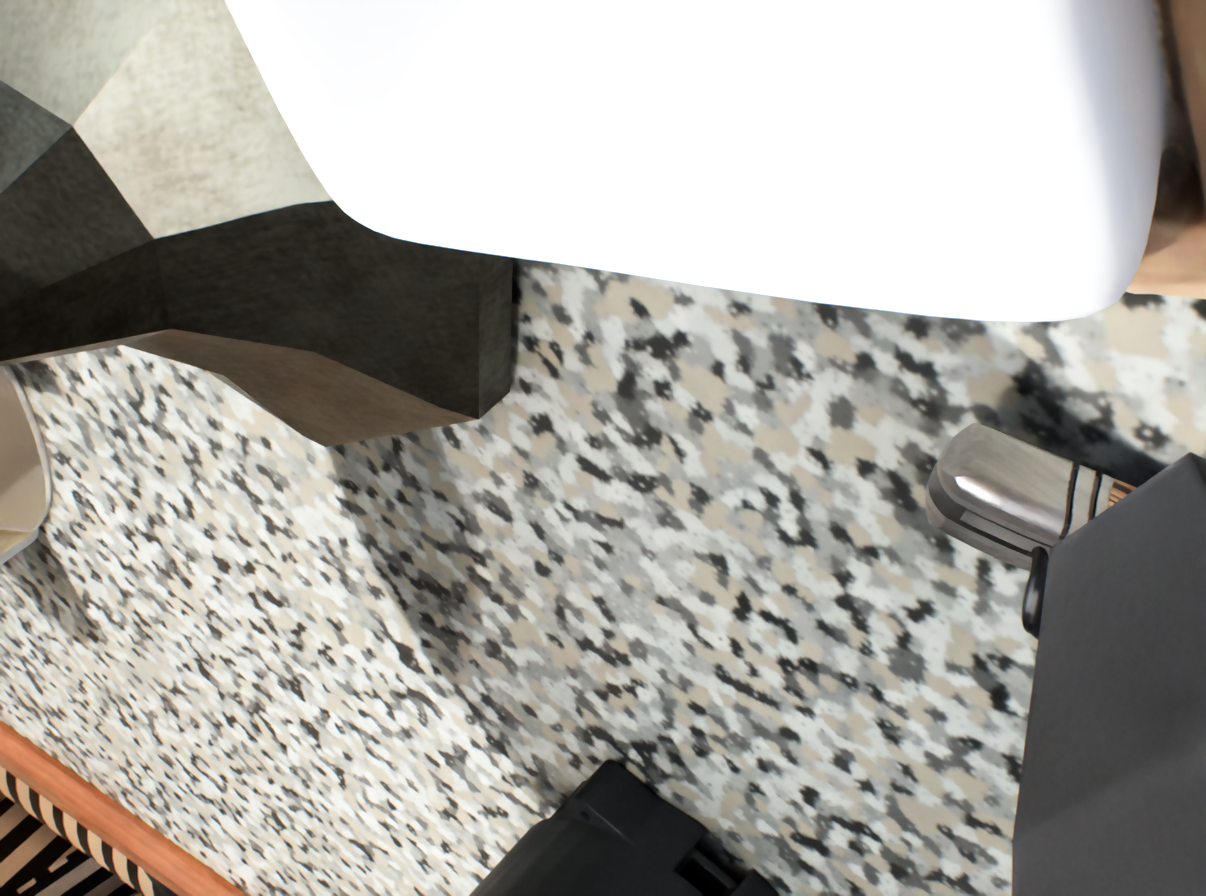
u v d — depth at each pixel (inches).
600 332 9.99
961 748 10.30
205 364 11.07
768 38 6.12
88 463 15.99
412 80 6.93
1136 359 7.70
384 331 10.18
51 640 19.97
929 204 5.41
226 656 16.84
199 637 16.97
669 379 9.86
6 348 9.72
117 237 9.59
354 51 6.81
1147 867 3.40
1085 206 4.84
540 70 6.71
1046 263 5.05
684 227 5.97
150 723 19.59
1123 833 3.47
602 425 10.54
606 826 12.92
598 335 10.01
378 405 10.91
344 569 14.01
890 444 9.04
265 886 20.71
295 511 13.91
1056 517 7.69
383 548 13.36
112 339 10.04
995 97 5.44
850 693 10.67
